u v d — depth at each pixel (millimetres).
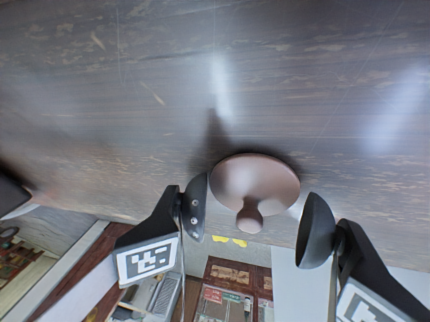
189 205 69
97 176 138
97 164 126
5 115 110
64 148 121
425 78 50
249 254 1995
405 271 566
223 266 2211
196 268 3032
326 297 698
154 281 3457
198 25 54
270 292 1926
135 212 171
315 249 59
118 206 171
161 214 57
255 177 77
